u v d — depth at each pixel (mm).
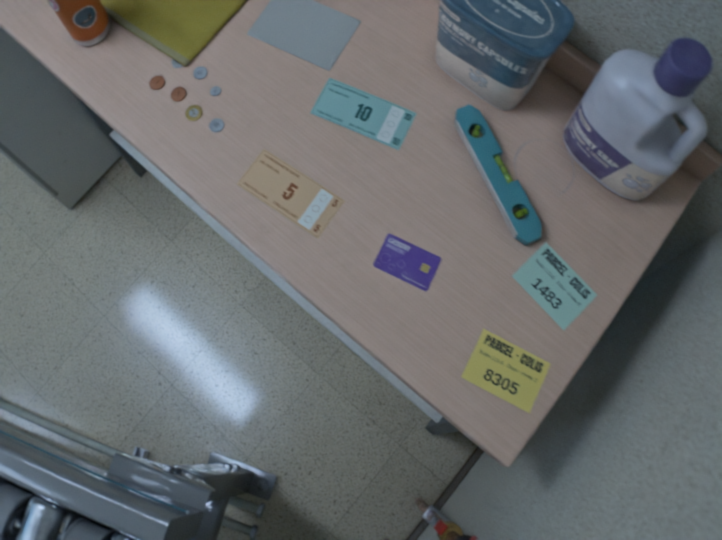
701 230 1003
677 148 752
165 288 1771
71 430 1614
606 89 739
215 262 1793
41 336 1728
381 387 1688
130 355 1713
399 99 927
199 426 1656
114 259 1797
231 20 973
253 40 961
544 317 829
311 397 1680
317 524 1582
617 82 722
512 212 873
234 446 1641
